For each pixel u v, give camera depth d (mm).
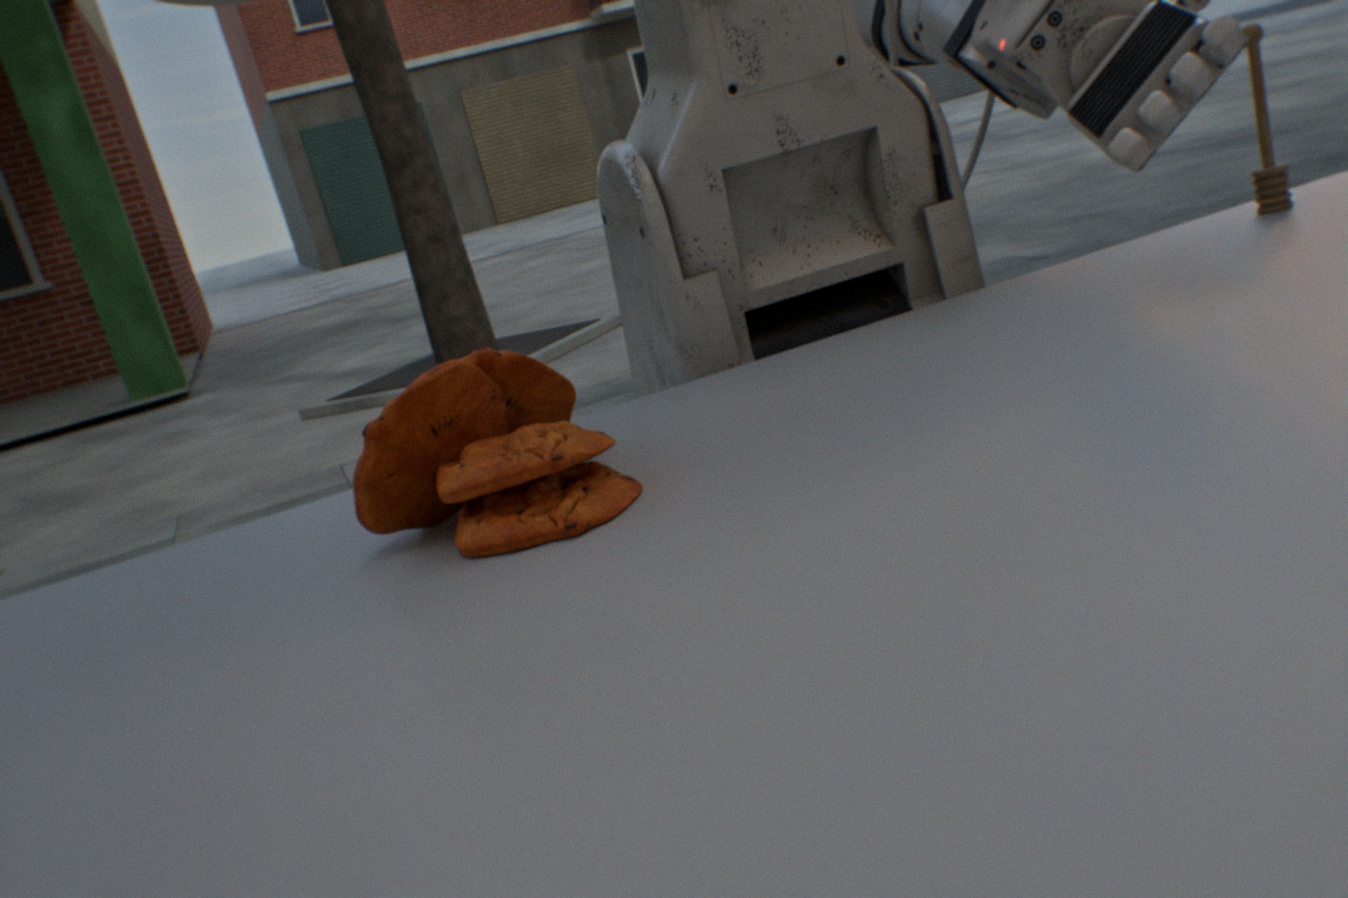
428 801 317
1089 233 5834
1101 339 597
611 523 511
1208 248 741
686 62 801
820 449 538
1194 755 252
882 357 683
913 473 473
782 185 852
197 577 601
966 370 606
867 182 872
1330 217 736
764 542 440
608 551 476
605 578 447
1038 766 262
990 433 497
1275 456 396
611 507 518
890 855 245
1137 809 240
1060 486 419
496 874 276
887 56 1034
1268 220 776
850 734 295
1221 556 337
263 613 515
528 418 614
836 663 333
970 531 400
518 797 307
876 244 866
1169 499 384
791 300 874
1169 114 601
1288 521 347
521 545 504
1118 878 222
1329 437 400
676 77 822
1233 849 222
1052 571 355
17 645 565
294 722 392
